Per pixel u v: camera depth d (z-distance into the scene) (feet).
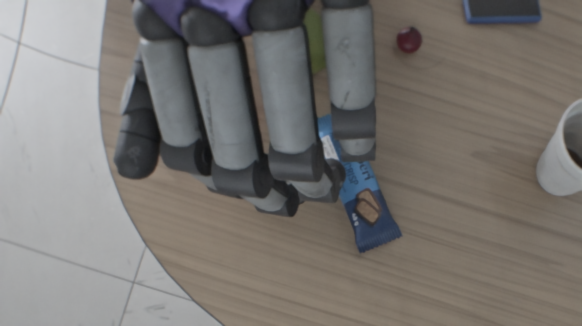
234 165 0.865
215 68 0.738
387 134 1.350
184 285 1.319
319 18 1.184
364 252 1.300
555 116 1.367
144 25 0.728
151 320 4.715
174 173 1.327
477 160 1.356
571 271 1.354
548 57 1.373
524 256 1.351
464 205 1.350
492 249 1.349
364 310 1.332
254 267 1.326
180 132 0.867
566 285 1.352
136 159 0.905
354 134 0.830
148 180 1.325
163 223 1.322
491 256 1.348
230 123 0.808
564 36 1.377
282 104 0.773
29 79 4.749
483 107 1.361
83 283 4.704
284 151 0.837
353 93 0.773
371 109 0.799
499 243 1.350
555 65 1.373
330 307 1.329
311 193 0.979
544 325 1.347
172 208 1.324
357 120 0.807
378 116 1.351
